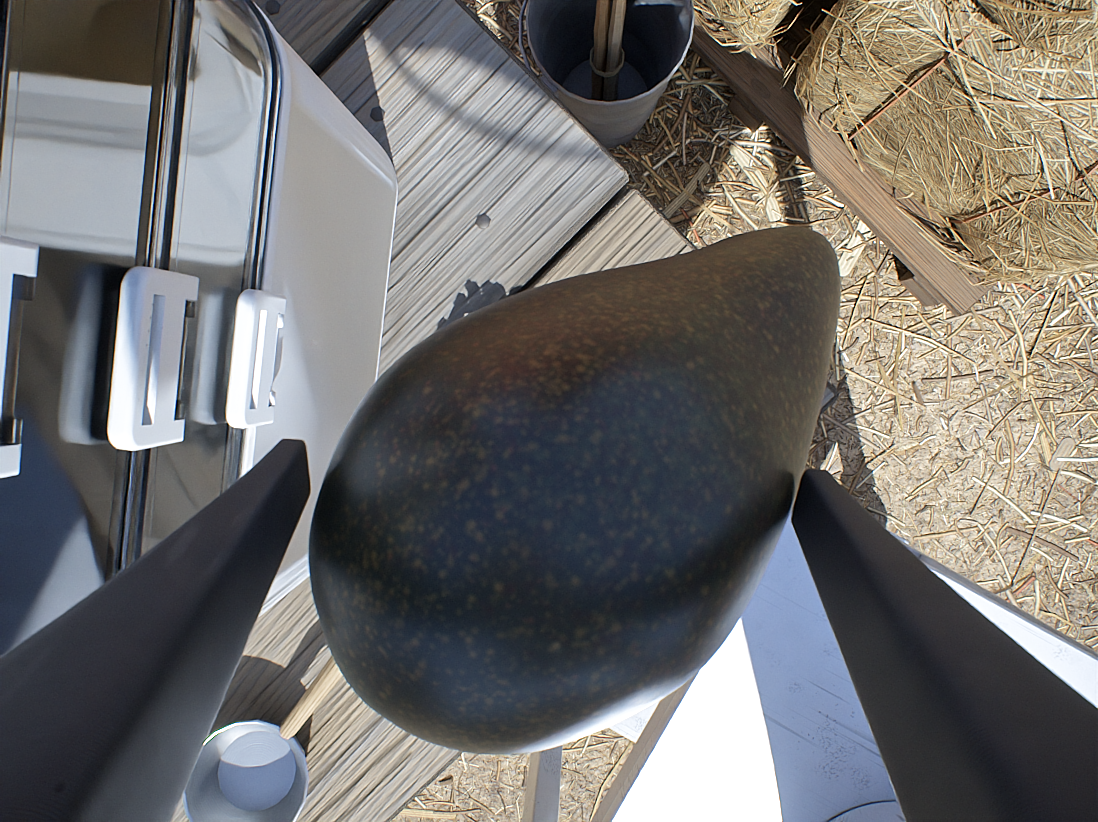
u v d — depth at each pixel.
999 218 0.947
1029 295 1.176
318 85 0.270
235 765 0.388
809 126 1.116
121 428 0.162
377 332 0.373
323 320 0.293
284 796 0.388
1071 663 0.487
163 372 0.173
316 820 0.397
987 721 0.071
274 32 0.230
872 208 1.117
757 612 0.496
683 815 0.505
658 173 1.197
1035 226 0.891
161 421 0.175
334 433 0.325
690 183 1.196
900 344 1.186
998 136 0.814
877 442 1.198
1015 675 0.077
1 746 0.061
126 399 0.162
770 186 1.185
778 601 0.495
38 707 0.065
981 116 0.812
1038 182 0.824
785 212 1.190
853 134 1.071
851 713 0.496
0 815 0.056
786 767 0.500
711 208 1.196
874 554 0.095
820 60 0.934
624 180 0.376
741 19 0.987
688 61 1.187
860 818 0.490
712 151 1.192
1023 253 0.957
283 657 0.394
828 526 0.105
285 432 0.268
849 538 0.099
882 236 1.120
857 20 0.849
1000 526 1.194
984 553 1.197
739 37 1.066
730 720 0.500
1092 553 1.188
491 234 0.379
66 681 0.068
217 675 0.085
